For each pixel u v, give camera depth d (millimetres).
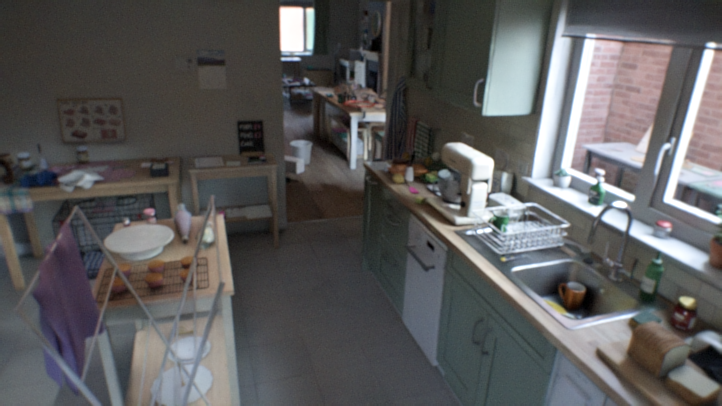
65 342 1174
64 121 3507
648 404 1338
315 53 13067
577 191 2464
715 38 1640
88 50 3432
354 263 3904
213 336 2550
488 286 2037
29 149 3532
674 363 1407
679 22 1771
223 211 3951
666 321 1726
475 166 2341
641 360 1454
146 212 2321
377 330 3084
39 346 2787
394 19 4196
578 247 2277
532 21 2348
